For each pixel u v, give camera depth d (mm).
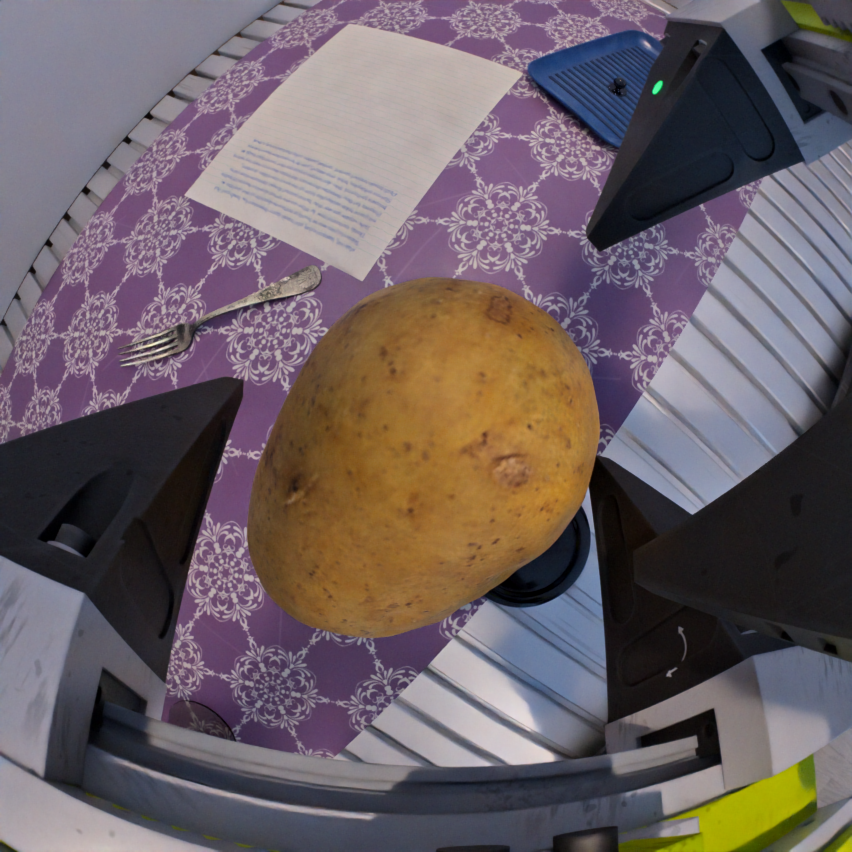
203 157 372
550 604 330
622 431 347
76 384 364
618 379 336
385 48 370
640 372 335
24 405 368
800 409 326
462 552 83
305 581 95
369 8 379
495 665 330
